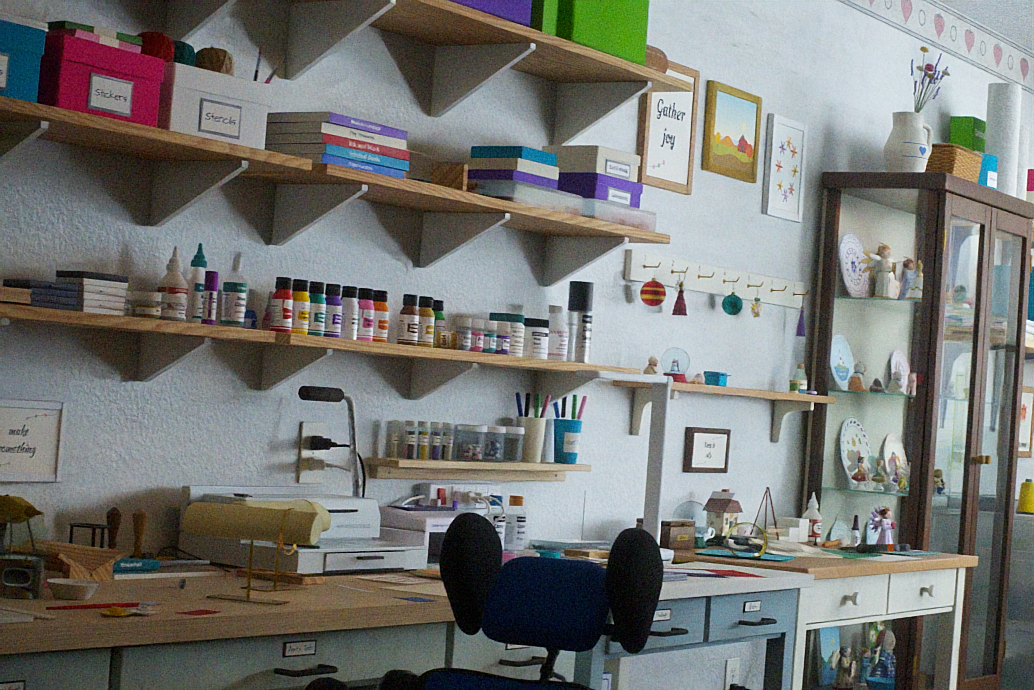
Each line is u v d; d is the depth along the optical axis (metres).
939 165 5.741
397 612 3.128
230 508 3.035
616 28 4.306
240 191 3.739
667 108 4.957
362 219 4.035
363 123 3.692
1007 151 6.267
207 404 3.691
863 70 5.896
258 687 2.900
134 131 3.195
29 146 3.312
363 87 4.019
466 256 4.327
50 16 3.336
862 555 5.022
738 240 5.310
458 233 4.143
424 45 4.175
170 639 2.719
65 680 2.590
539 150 4.214
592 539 4.786
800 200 5.553
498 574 2.552
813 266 5.675
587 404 4.742
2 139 3.109
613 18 4.296
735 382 5.329
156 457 3.588
